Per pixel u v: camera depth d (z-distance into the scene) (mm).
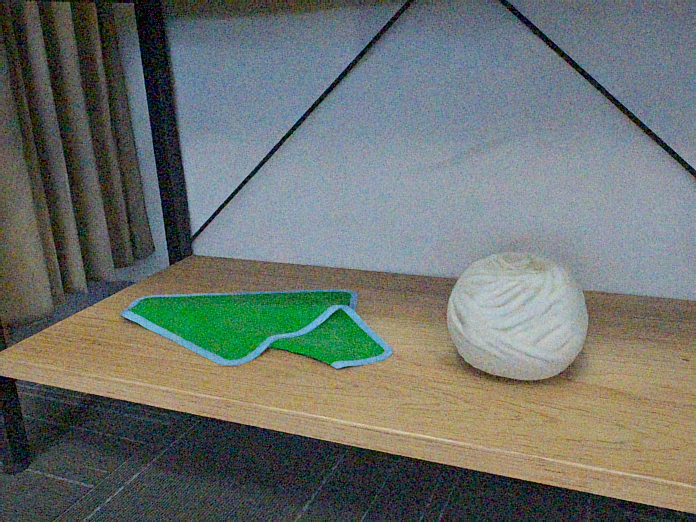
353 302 781
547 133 763
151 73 903
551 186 779
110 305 816
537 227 800
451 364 630
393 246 880
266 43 863
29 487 720
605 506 646
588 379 591
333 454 748
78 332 744
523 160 782
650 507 642
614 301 750
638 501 469
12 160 747
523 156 781
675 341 651
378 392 588
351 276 870
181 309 749
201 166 959
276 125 893
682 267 750
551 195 782
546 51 738
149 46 891
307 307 733
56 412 865
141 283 885
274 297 808
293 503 673
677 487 455
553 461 485
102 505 685
